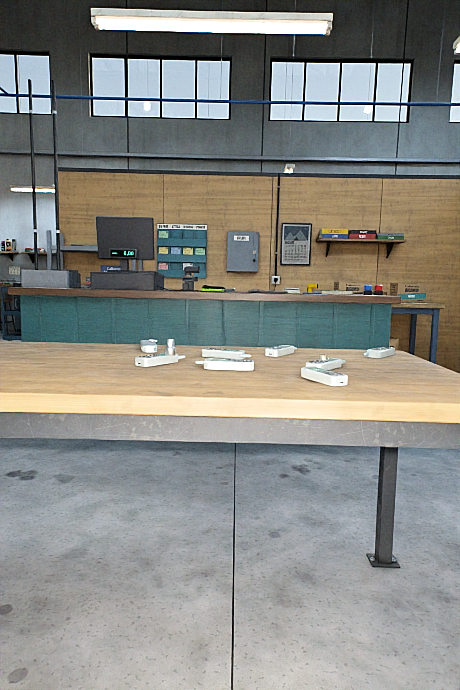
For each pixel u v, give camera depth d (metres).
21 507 2.175
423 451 3.033
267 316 3.126
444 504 2.302
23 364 1.296
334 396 1.002
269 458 2.840
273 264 5.381
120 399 0.972
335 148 9.115
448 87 8.973
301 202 5.299
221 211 5.318
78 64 8.985
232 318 3.129
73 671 1.282
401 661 1.341
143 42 8.930
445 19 8.841
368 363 1.444
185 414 0.975
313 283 5.401
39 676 1.266
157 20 3.093
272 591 1.620
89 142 9.145
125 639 1.394
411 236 5.331
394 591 1.640
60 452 2.868
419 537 1.994
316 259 5.370
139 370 1.245
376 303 3.109
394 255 5.357
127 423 1.004
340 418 0.973
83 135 9.131
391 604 1.573
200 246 5.331
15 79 9.104
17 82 9.110
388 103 5.135
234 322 3.132
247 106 9.041
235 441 1.006
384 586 1.665
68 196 5.315
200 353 1.569
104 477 2.517
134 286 3.140
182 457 2.824
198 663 1.314
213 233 5.347
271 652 1.358
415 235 5.330
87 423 1.004
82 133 9.127
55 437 1.008
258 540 1.934
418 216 5.305
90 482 2.452
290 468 2.694
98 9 3.072
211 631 1.431
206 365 1.278
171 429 1.004
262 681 1.261
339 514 2.170
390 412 0.970
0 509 2.155
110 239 3.191
